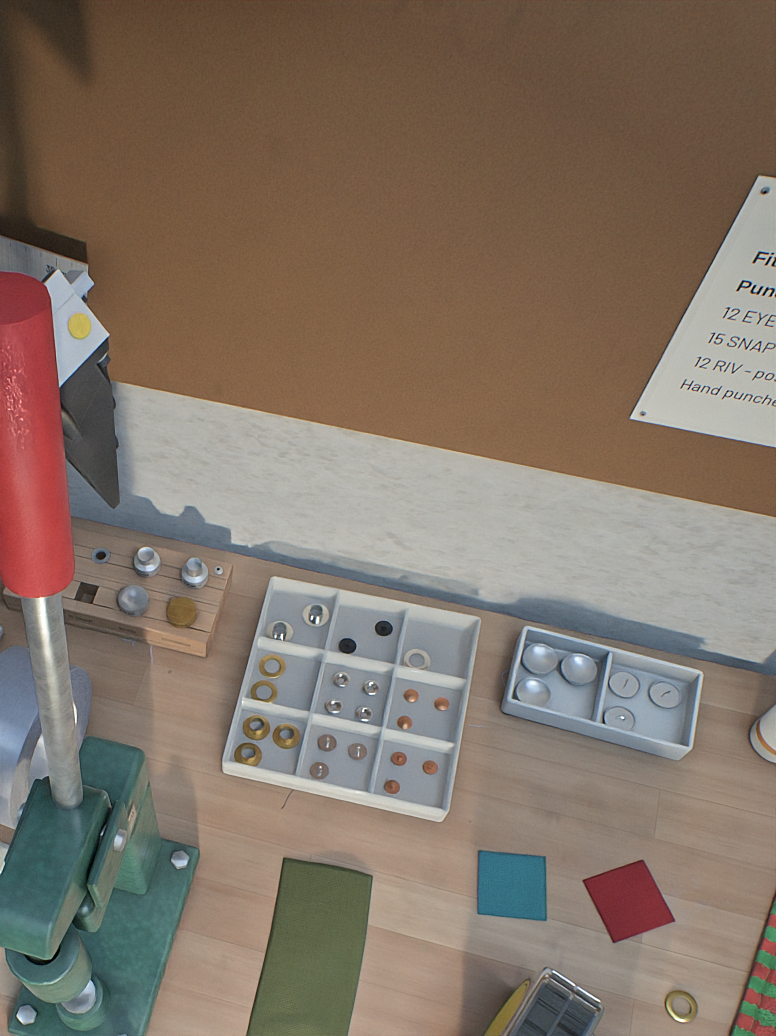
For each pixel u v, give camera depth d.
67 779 0.483
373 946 0.727
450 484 0.726
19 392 0.298
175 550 0.868
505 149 0.484
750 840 0.747
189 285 0.614
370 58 0.464
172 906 0.728
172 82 0.502
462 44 0.448
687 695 0.792
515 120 0.471
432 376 0.623
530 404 0.620
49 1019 0.699
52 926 0.476
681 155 0.463
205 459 0.782
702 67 0.428
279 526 0.831
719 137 0.451
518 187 0.499
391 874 0.747
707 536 0.698
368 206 0.532
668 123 0.452
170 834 0.766
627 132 0.461
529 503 0.720
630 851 0.747
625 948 0.719
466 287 0.559
